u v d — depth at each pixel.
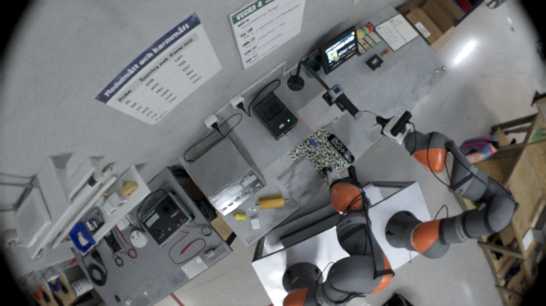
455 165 0.837
